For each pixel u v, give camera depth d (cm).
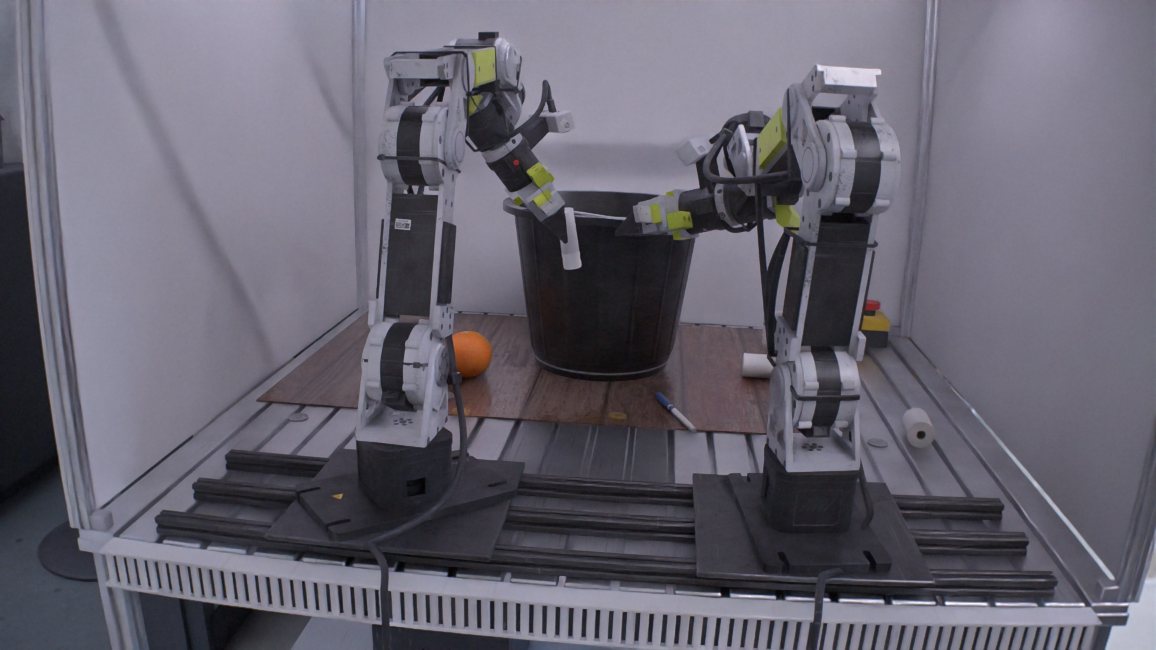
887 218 171.0
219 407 127.4
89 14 89.4
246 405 131.1
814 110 90.7
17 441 245.7
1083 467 95.8
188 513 93.6
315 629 160.5
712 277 178.3
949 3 151.4
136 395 105.1
